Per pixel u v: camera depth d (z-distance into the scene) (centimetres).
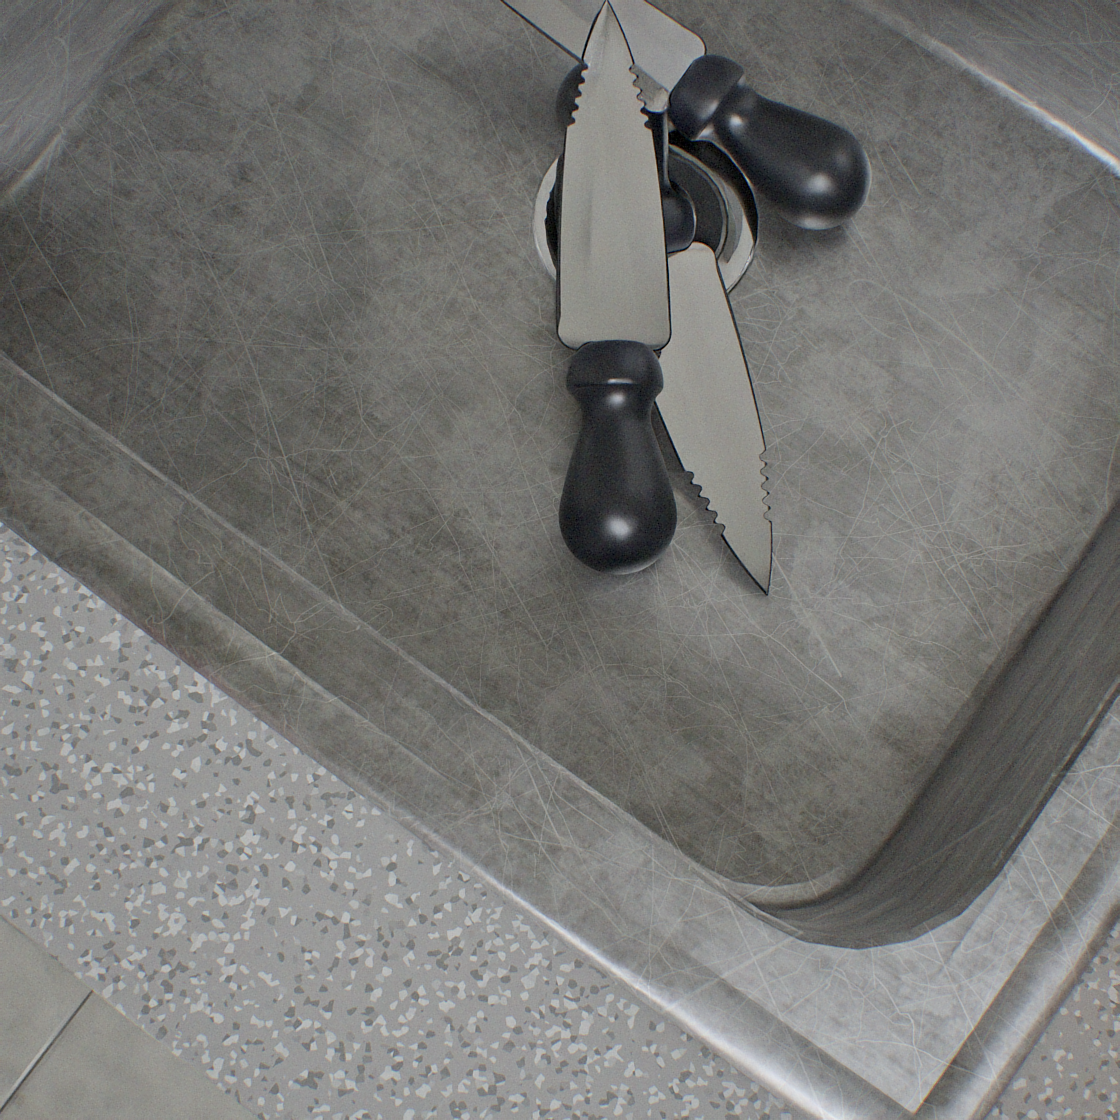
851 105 76.4
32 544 54.3
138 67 76.6
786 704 70.7
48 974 140.2
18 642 53.7
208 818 52.6
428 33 77.0
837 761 70.2
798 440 73.1
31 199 75.2
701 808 69.8
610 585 71.7
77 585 54.1
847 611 71.5
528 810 52.5
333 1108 50.8
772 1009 51.3
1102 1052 51.3
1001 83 76.5
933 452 73.0
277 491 72.4
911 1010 51.3
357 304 74.2
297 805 52.8
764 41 77.0
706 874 52.4
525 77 76.5
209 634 53.4
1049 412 73.4
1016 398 73.6
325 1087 51.0
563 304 70.4
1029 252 75.0
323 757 52.8
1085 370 73.9
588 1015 51.5
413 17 77.2
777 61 76.8
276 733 53.2
